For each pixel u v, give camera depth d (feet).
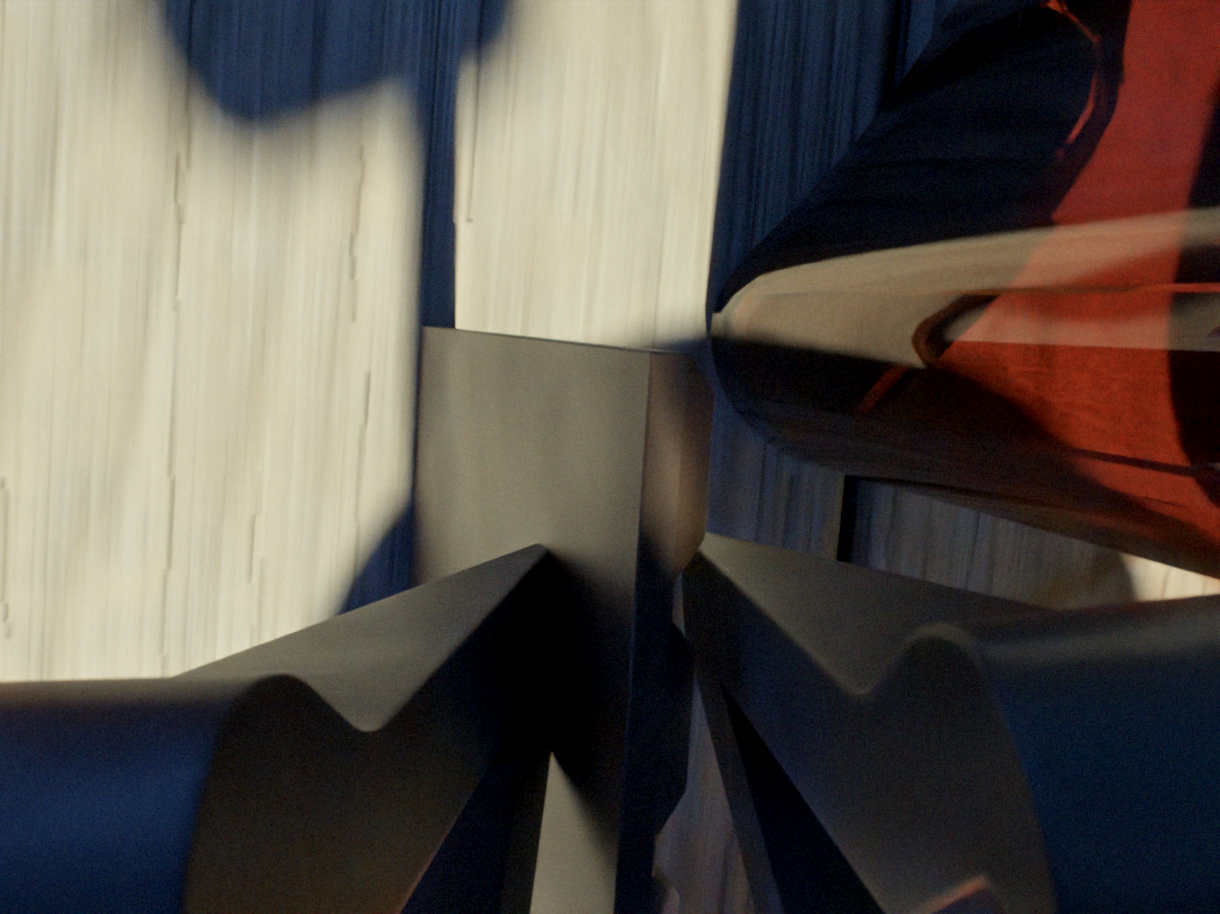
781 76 0.682
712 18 0.669
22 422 0.605
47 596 0.618
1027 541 0.759
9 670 0.617
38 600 0.617
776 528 0.715
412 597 0.300
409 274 0.644
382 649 0.250
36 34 0.586
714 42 0.670
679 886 0.727
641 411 0.277
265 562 0.643
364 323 0.641
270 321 0.629
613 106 0.661
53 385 0.607
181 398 0.623
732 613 0.294
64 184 0.597
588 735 0.311
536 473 0.376
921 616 0.241
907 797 0.172
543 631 0.344
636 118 0.665
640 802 0.284
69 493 0.615
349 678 0.229
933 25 0.702
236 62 0.610
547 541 0.360
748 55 0.676
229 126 0.613
